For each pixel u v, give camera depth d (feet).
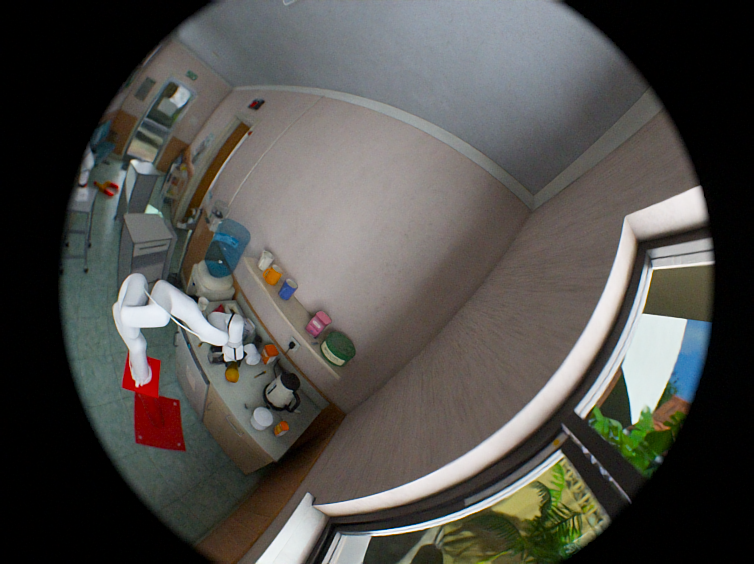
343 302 3.258
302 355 3.407
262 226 3.682
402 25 0.848
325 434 2.837
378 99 2.982
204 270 2.887
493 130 2.007
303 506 0.725
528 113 1.265
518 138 1.773
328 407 3.266
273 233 3.603
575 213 1.126
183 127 4.567
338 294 3.278
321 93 3.555
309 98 3.684
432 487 0.624
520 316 1.195
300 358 3.417
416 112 2.793
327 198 3.371
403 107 2.852
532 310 1.090
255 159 3.910
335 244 3.309
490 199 2.823
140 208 2.513
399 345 3.068
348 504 0.715
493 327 1.482
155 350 2.195
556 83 0.579
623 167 0.429
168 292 0.934
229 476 1.616
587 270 0.701
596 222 0.750
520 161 2.130
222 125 4.871
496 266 2.719
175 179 6.006
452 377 1.435
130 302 0.508
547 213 1.883
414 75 1.838
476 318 2.002
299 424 2.536
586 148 0.934
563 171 1.532
